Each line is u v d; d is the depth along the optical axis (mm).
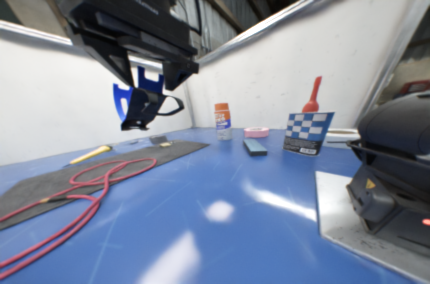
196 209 171
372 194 105
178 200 192
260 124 822
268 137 550
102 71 662
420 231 89
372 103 445
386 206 98
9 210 201
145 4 87
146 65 810
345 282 89
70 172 342
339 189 176
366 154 132
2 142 474
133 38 92
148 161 373
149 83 153
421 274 86
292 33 515
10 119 483
